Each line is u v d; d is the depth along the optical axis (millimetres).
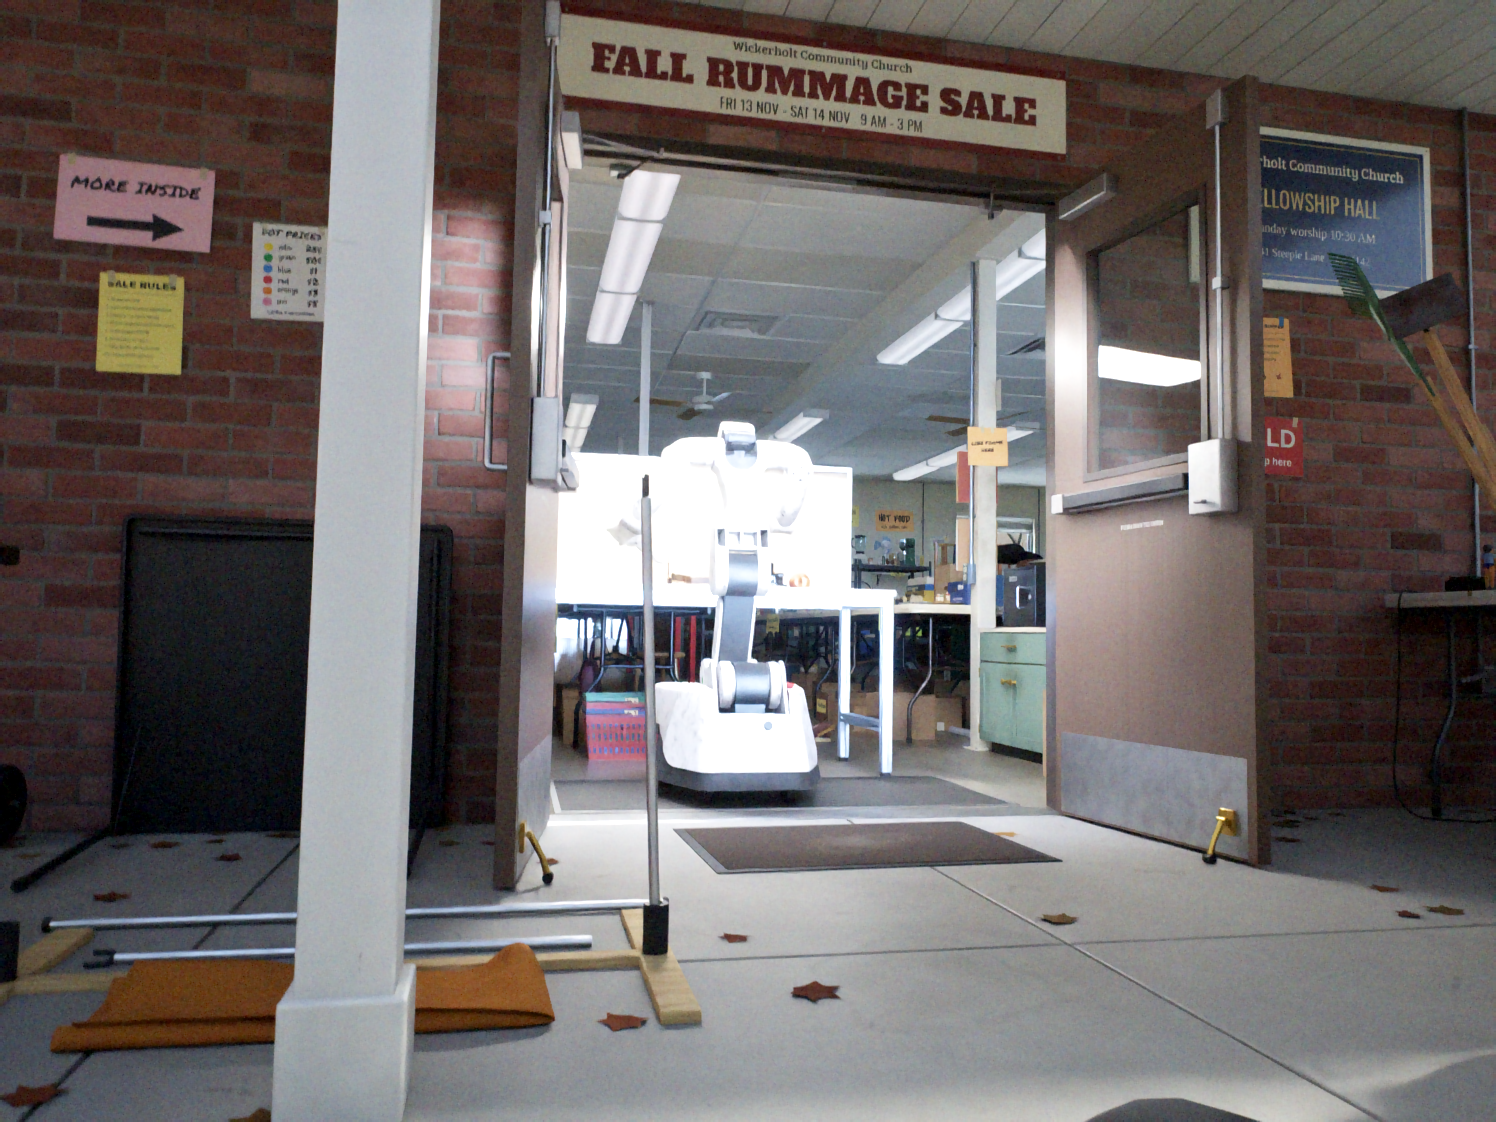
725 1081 1374
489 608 3210
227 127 3146
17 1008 1591
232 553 3018
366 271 1303
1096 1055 1482
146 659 2968
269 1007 1587
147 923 2018
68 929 1942
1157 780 3079
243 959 1693
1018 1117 1285
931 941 2027
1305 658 3775
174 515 2965
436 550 3106
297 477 3123
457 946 1904
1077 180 3710
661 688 3948
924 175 3585
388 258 1310
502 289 3281
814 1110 1295
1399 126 4000
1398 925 2204
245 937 1975
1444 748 3867
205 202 3115
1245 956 1966
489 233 3282
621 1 3413
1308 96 3925
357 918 1255
